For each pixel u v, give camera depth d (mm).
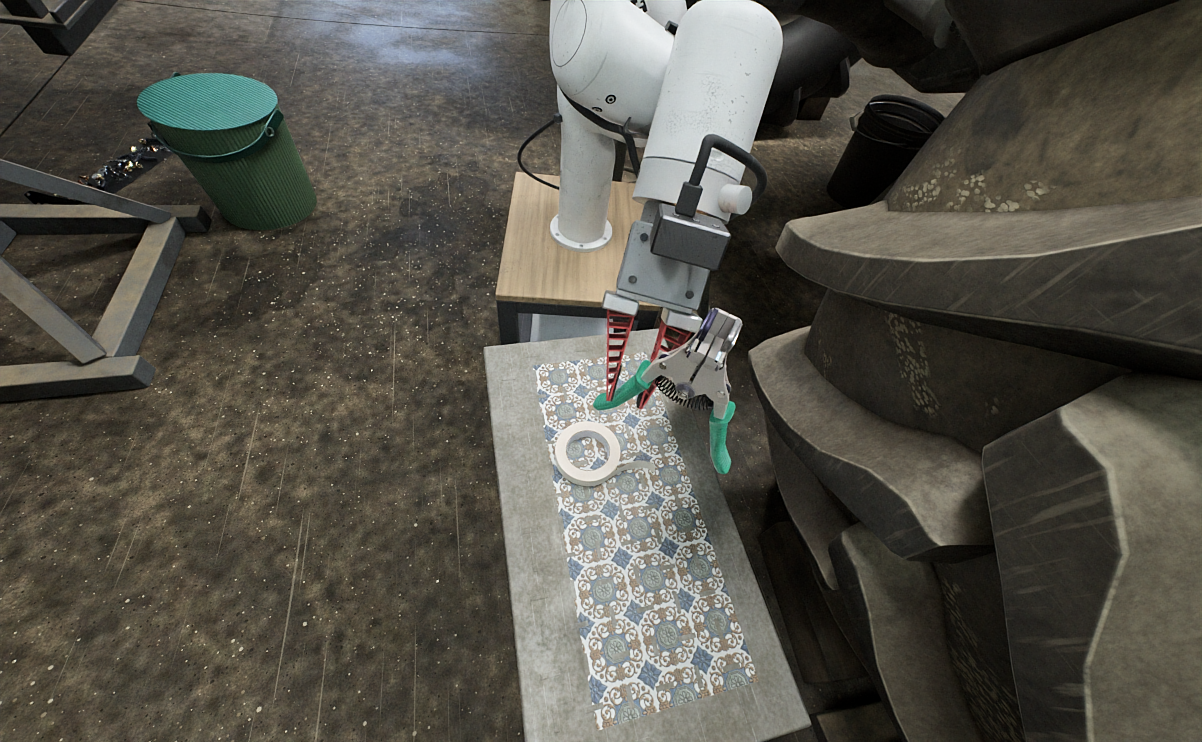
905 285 361
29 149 1618
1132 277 244
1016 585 305
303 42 2304
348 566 997
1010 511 301
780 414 605
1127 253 246
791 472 796
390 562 1011
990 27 365
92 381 1124
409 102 2116
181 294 1354
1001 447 303
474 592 996
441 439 1190
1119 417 265
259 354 1270
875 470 418
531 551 586
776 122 2291
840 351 545
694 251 268
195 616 920
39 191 1516
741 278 1689
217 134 1287
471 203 1753
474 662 925
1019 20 344
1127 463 255
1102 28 318
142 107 1282
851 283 419
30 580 931
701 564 601
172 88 1352
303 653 903
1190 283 228
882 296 383
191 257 1438
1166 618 264
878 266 387
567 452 670
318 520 1043
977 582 402
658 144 324
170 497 1037
